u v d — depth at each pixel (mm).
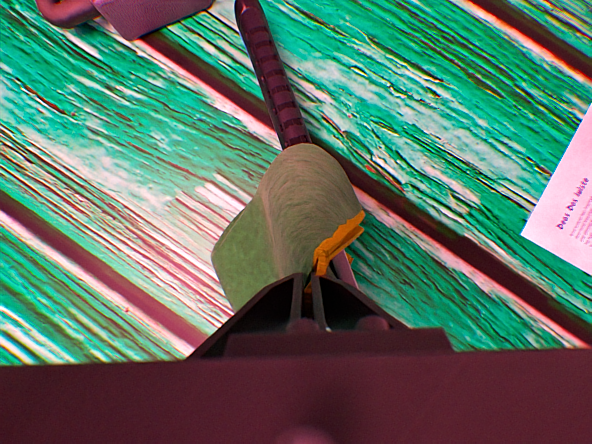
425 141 267
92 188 265
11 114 269
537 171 266
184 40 272
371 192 265
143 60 271
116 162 266
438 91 270
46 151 267
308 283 94
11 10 274
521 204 264
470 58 271
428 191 265
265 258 242
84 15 245
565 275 261
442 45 272
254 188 265
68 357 257
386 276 261
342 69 271
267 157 267
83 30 273
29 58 271
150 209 264
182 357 257
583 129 268
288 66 271
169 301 260
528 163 266
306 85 270
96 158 266
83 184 265
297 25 273
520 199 265
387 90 270
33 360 257
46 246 262
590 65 271
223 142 267
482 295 260
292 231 120
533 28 273
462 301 260
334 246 105
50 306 260
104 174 266
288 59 271
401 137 268
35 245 262
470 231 263
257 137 267
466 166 266
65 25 246
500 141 267
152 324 259
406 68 271
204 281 261
